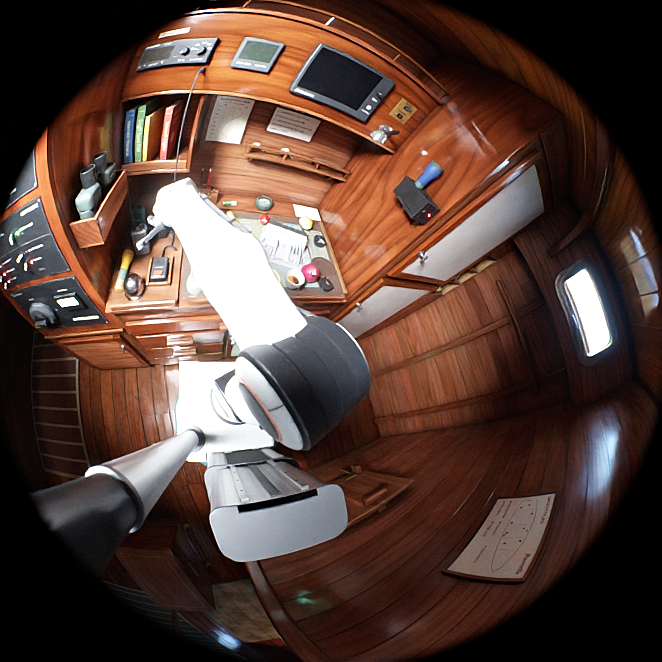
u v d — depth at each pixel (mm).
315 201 1093
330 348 163
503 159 318
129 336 668
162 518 687
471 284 1142
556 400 663
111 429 778
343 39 177
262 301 170
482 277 1071
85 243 248
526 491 313
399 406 1639
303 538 202
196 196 265
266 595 211
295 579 294
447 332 1325
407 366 1601
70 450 479
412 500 610
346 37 166
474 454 748
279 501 380
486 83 205
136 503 65
